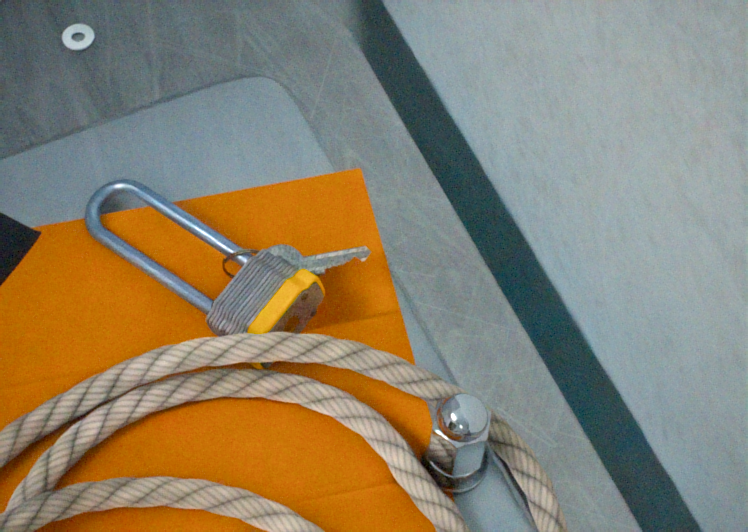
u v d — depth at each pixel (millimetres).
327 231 774
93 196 773
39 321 749
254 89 815
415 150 798
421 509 699
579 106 712
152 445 719
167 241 770
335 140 801
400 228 776
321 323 750
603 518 706
